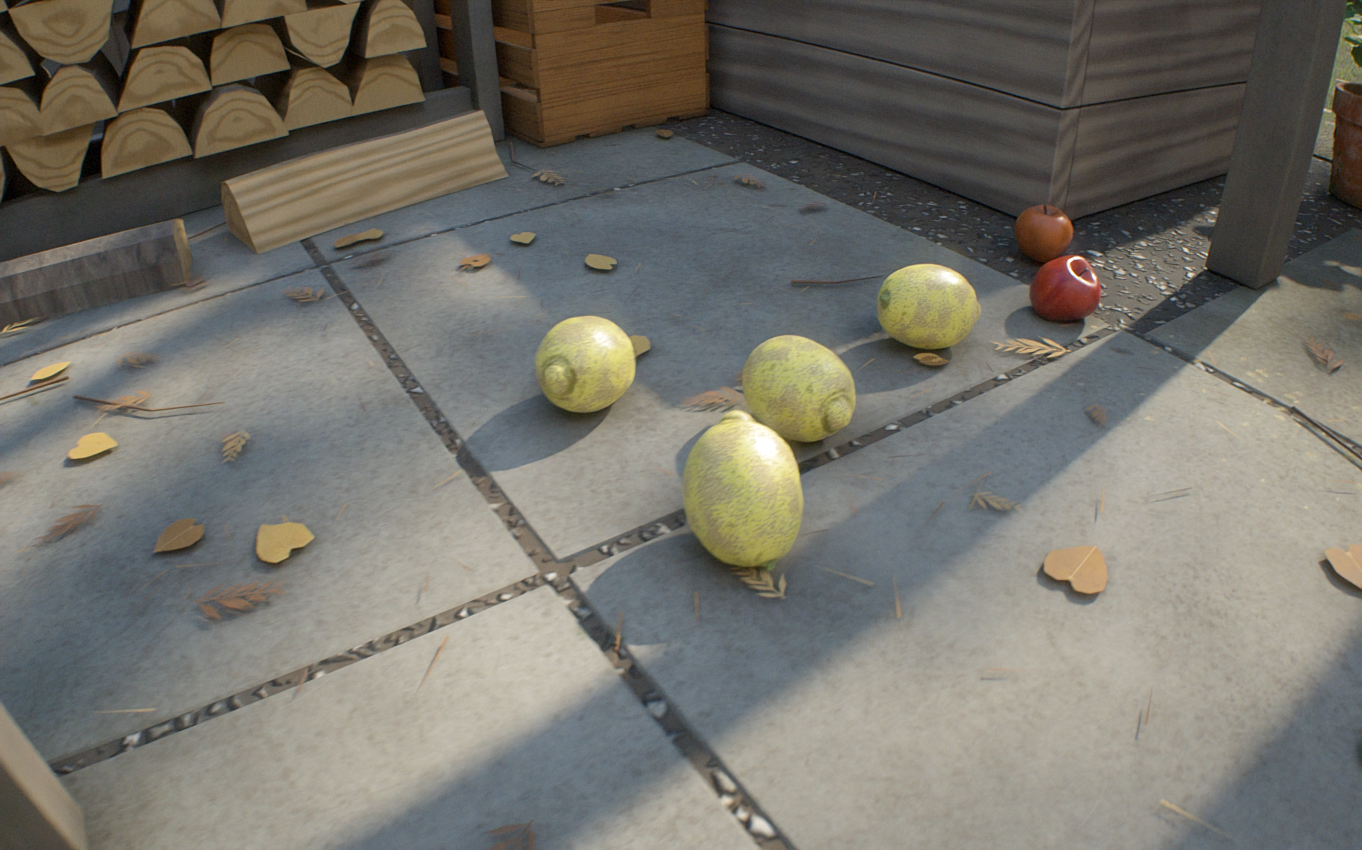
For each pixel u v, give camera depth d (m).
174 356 0.838
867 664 0.488
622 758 0.444
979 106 1.028
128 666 0.500
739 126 1.417
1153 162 1.080
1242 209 0.852
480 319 0.863
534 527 0.601
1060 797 0.404
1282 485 0.592
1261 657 0.462
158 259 0.961
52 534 0.600
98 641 0.517
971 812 0.403
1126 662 0.471
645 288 0.904
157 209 1.182
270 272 0.997
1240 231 0.863
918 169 1.157
